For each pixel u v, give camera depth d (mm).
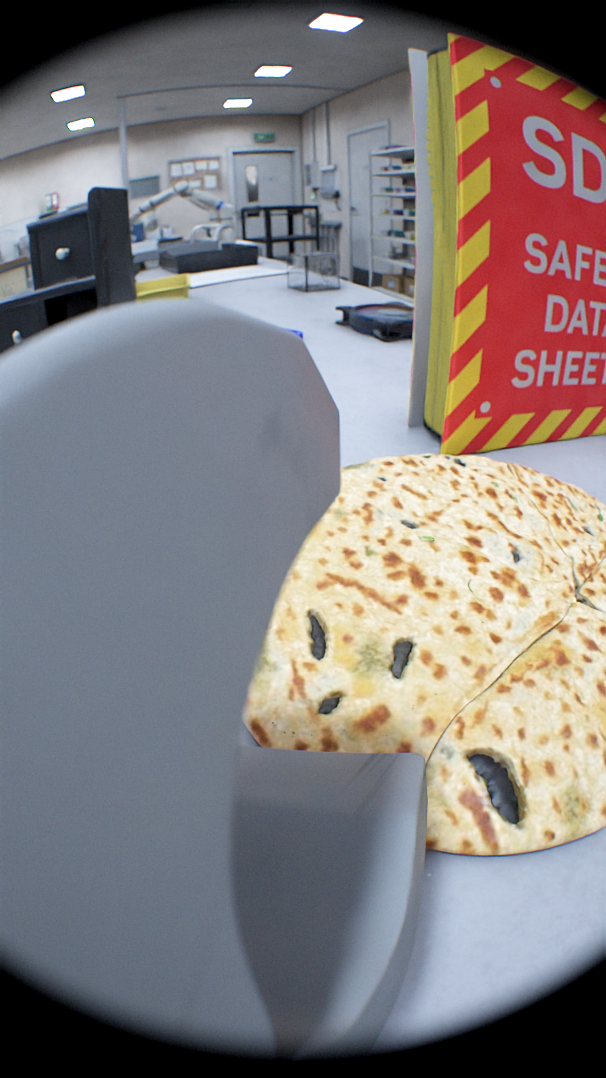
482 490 278
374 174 3456
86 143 4426
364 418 386
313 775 94
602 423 360
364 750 154
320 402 67
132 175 4997
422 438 357
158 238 3197
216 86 3354
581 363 315
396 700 170
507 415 324
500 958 92
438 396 326
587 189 225
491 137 196
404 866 60
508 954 92
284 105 4484
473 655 183
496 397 312
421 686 173
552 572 218
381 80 3173
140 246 1633
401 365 494
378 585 218
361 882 60
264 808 83
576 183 222
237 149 5206
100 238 449
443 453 329
